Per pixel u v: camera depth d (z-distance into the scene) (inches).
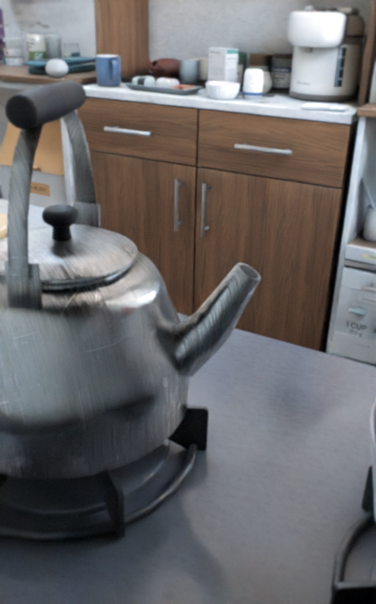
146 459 16.81
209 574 13.67
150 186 74.70
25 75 78.13
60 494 15.53
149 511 15.09
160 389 14.45
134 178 75.41
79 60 83.51
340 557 13.88
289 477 16.61
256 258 71.29
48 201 85.21
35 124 12.08
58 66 74.86
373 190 71.46
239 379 21.01
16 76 77.70
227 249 72.77
